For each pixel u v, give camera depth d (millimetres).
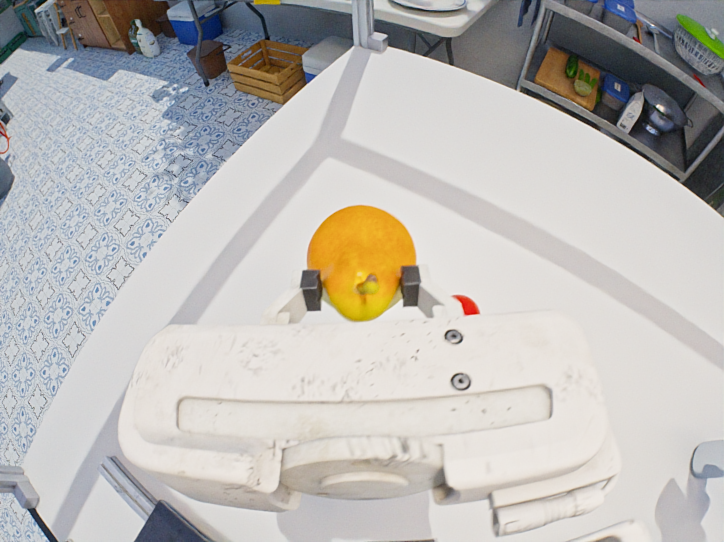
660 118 890
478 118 658
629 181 583
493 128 645
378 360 132
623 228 536
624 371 430
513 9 1214
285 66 1895
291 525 374
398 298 212
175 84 1990
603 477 96
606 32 726
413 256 215
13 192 1737
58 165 1776
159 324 500
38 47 3330
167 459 93
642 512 328
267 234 559
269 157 632
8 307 1333
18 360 1202
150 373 127
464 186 583
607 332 459
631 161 608
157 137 1754
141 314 509
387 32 1720
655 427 385
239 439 109
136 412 109
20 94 2544
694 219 540
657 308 467
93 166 1715
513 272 511
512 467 96
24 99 2436
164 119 1823
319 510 383
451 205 567
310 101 698
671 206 555
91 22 2104
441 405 119
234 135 1694
